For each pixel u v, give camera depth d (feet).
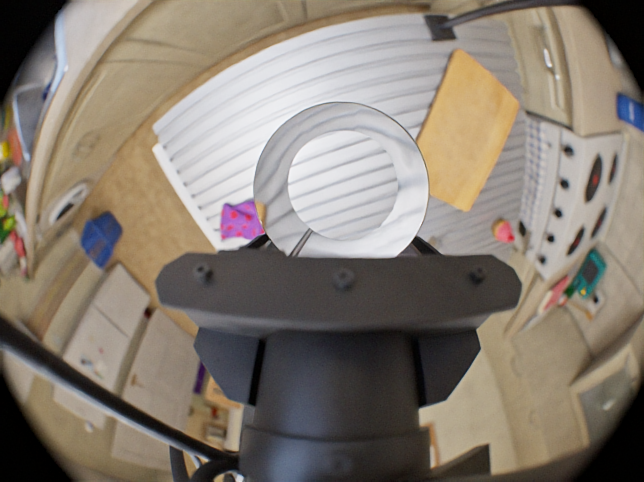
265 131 1.213
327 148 1.304
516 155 1.260
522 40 0.785
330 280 0.172
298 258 0.191
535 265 2.023
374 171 1.405
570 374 1.470
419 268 0.177
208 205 1.496
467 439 2.666
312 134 0.428
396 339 0.197
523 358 2.467
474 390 3.604
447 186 1.401
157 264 5.316
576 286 1.861
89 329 3.125
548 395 1.556
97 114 1.172
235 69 0.950
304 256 0.193
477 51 0.811
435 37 0.789
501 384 3.121
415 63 0.949
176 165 1.277
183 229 4.641
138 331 6.316
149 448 2.882
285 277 0.175
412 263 0.181
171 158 1.283
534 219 1.720
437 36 0.782
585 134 0.671
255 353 0.221
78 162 1.584
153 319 6.220
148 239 4.759
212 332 0.238
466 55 0.815
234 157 1.299
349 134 1.250
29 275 1.689
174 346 6.686
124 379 4.509
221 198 1.473
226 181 1.393
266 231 0.334
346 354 0.172
